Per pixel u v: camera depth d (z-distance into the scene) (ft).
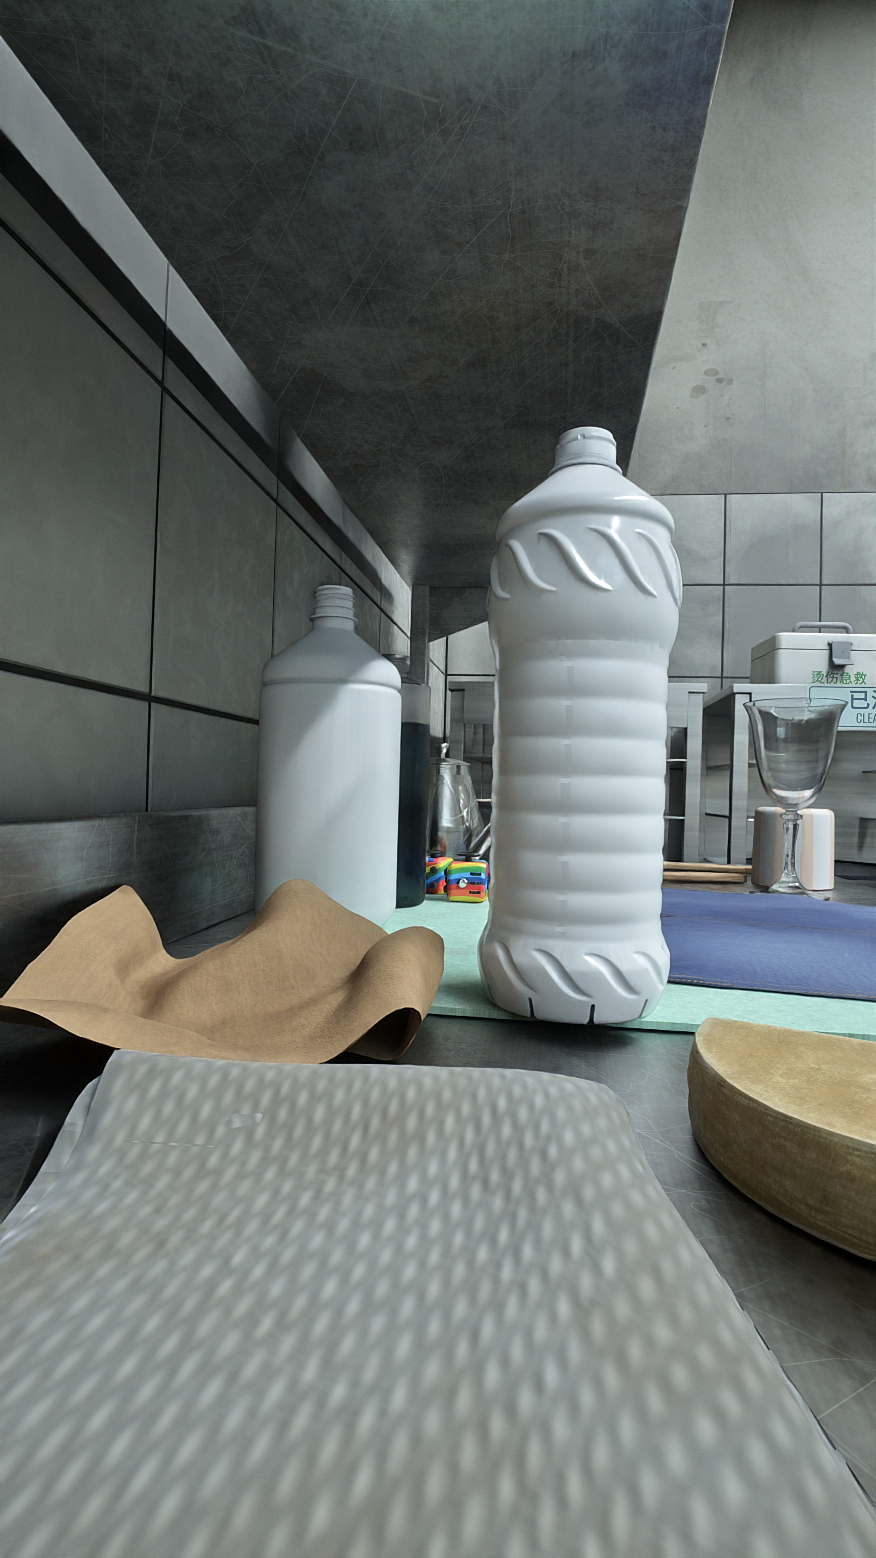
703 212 5.255
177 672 1.634
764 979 1.220
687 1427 0.354
